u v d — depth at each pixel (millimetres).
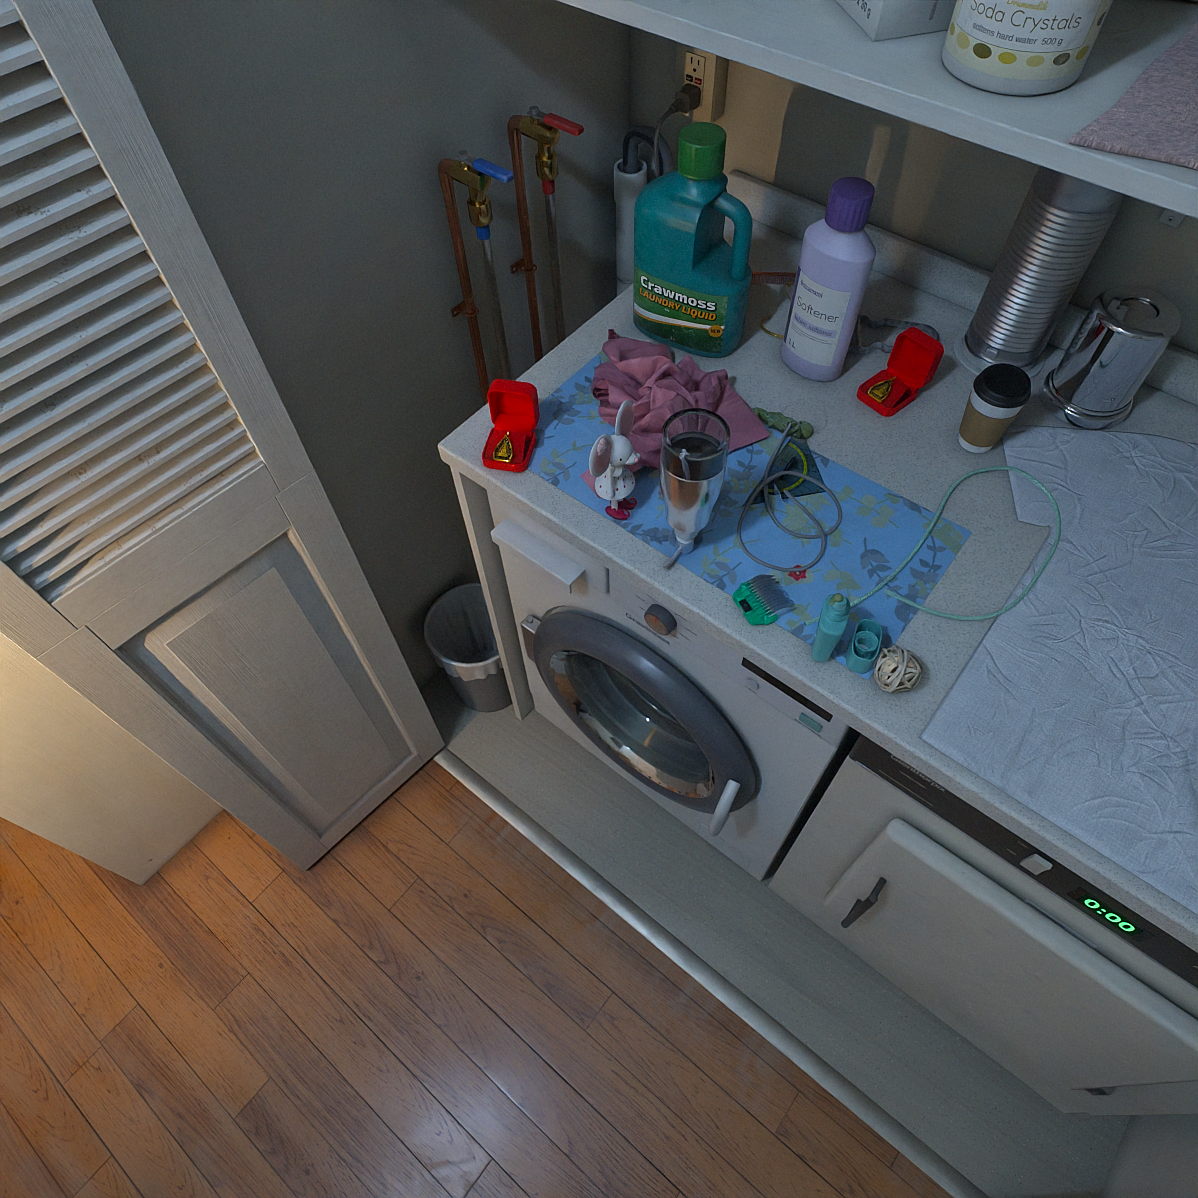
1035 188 961
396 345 1246
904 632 919
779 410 1113
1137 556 962
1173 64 652
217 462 928
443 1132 1420
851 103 1141
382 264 1141
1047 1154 1382
